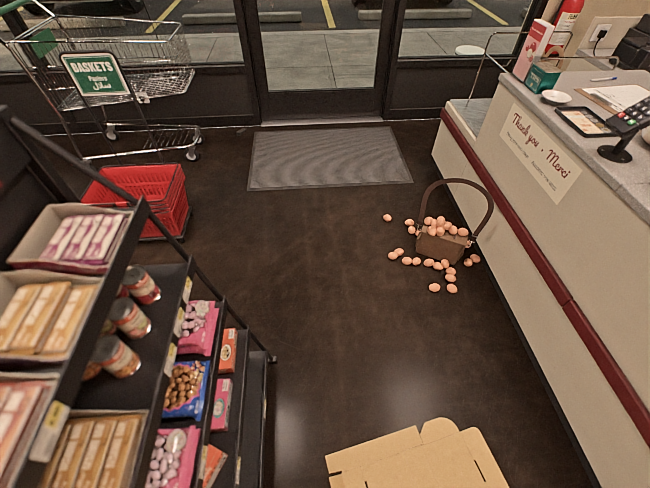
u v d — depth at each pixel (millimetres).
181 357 877
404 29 4628
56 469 521
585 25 2390
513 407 1310
